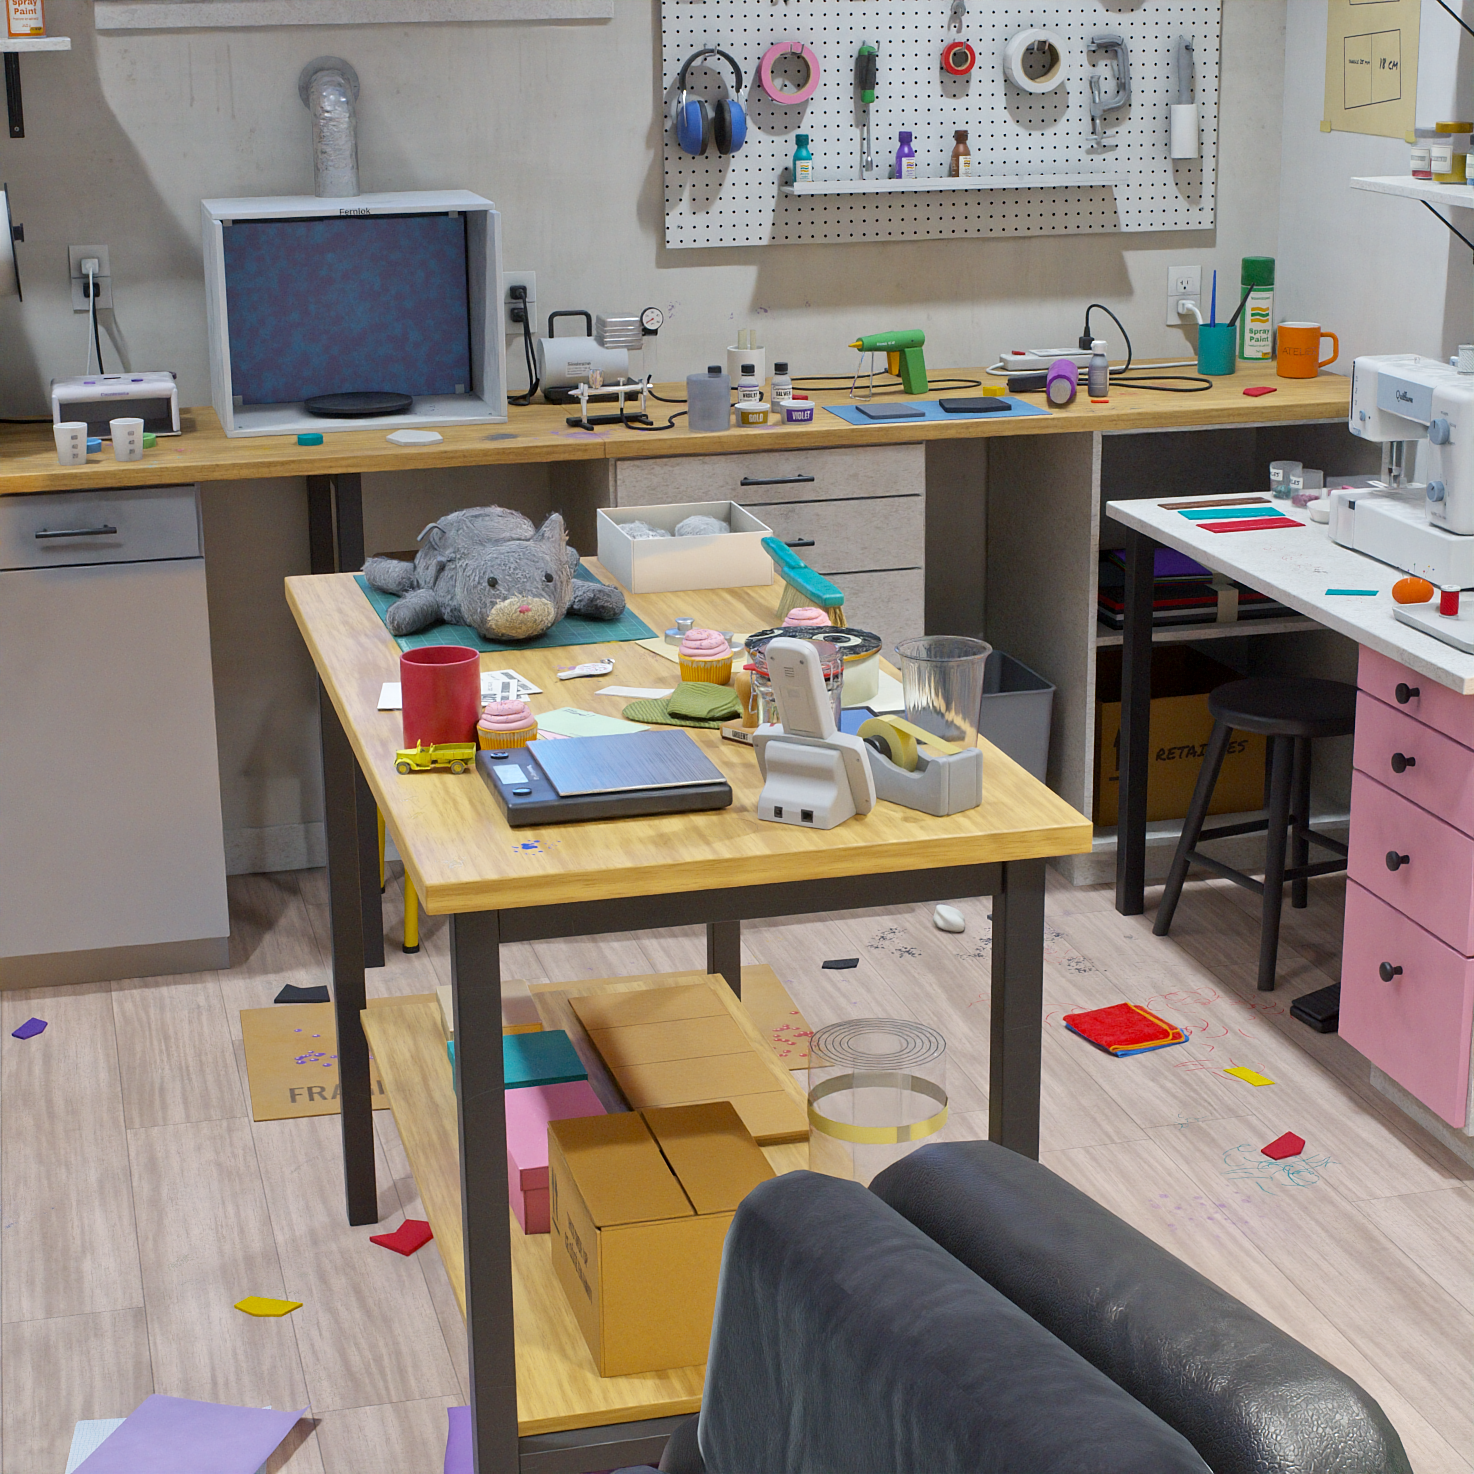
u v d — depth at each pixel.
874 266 5.207
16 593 4.394
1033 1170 0.939
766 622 3.288
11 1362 3.391
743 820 2.538
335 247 4.843
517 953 4.776
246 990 4.619
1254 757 5.166
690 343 5.159
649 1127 2.886
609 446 4.541
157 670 4.485
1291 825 5.111
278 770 5.182
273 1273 3.619
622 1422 2.658
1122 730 4.851
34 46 4.501
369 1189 3.741
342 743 3.564
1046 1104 4.122
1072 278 5.312
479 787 2.649
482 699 2.947
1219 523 4.550
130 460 4.411
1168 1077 4.214
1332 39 5.098
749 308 5.169
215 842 4.587
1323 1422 0.783
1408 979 3.896
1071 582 4.964
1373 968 4.000
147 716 4.501
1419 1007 3.870
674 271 5.114
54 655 4.436
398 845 2.545
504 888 2.394
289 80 4.849
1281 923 4.873
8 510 4.357
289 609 5.104
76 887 4.548
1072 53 5.169
